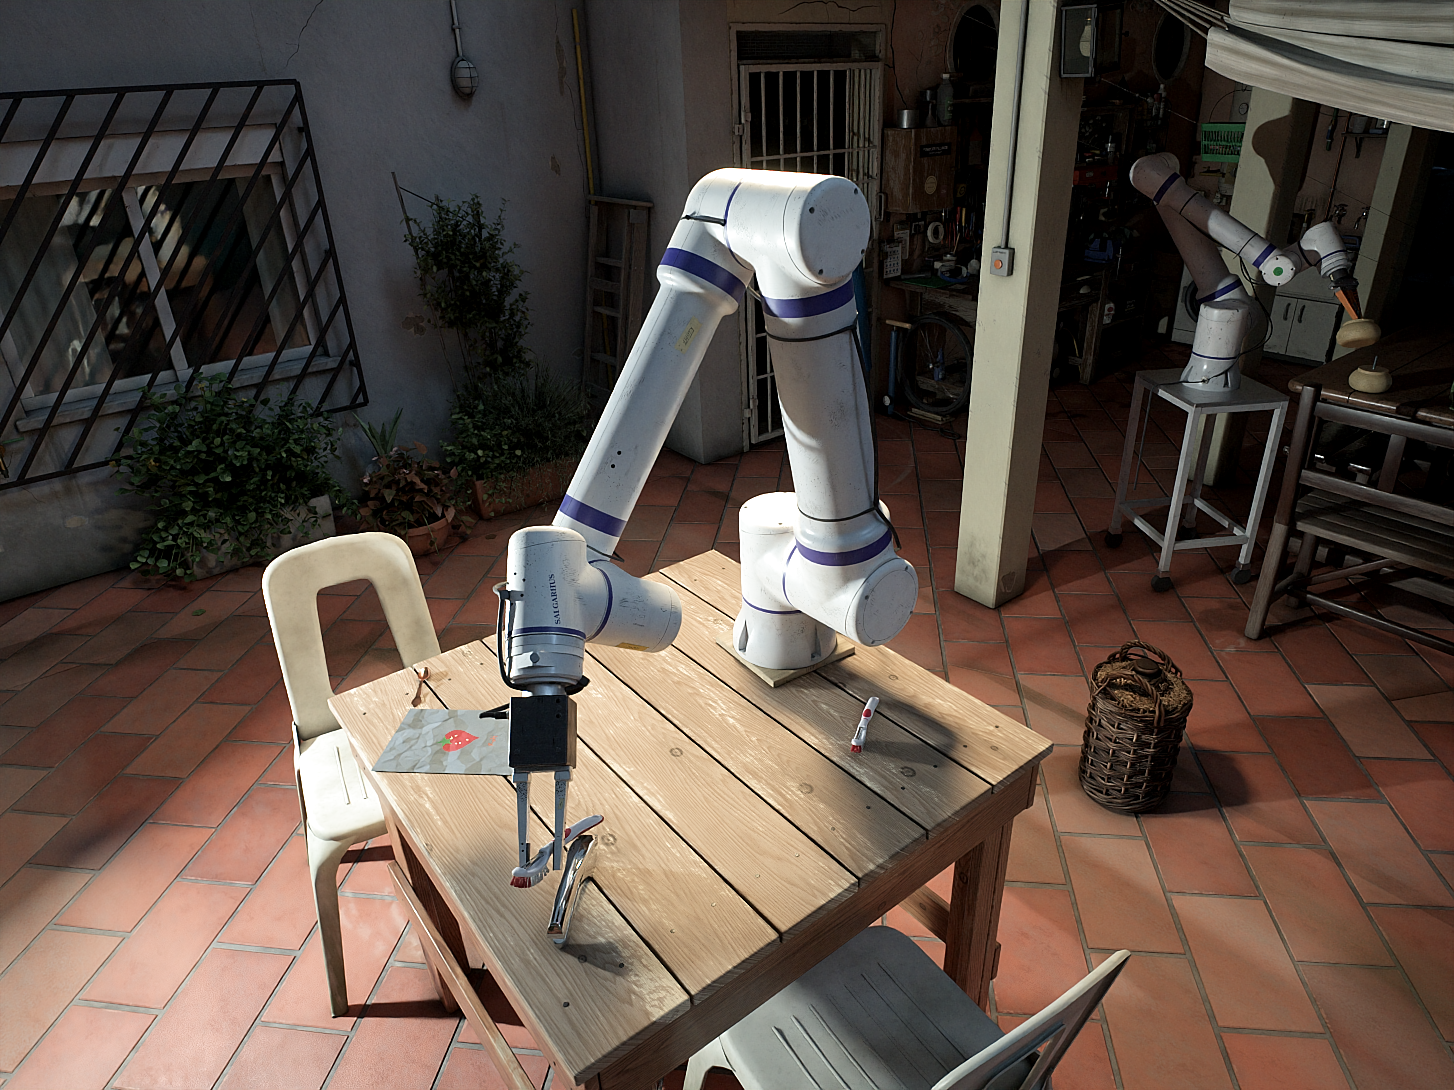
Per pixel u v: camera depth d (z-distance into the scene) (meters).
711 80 4.049
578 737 1.565
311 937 2.174
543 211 4.607
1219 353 3.189
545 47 4.331
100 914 2.247
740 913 1.213
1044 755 1.490
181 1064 1.884
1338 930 2.078
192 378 3.804
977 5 4.923
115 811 2.580
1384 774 2.530
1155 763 2.346
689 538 4.016
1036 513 4.125
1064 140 2.724
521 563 1.134
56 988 2.056
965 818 1.418
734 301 1.305
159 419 3.567
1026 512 3.303
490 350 4.497
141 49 3.397
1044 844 2.355
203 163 3.663
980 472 3.235
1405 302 7.489
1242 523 3.957
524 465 4.250
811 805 1.389
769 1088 1.362
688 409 4.740
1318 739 2.674
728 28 4.012
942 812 1.366
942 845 1.402
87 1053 1.909
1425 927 2.072
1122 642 3.170
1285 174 3.672
